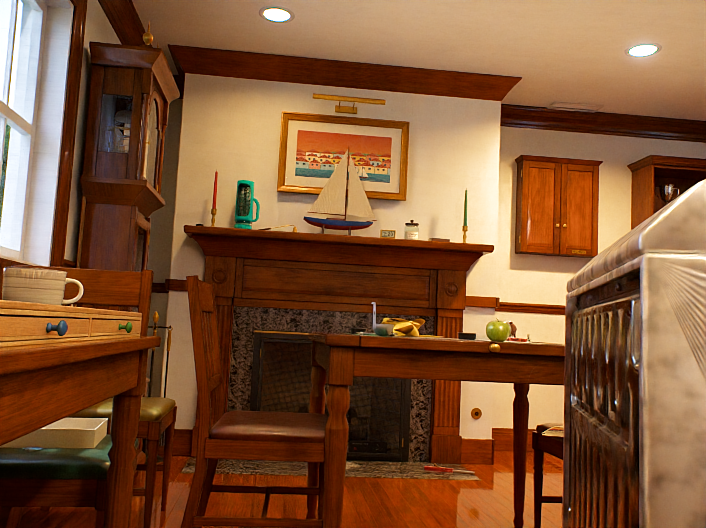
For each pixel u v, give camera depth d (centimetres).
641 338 75.4
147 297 197.3
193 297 211.1
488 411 412.3
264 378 417.9
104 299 195.7
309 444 208.6
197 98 410.2
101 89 308.6
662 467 73.1
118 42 365.9
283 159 409.2
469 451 407.1
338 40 383.9
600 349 108.0
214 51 404.4
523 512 277.6
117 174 305.9
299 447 208.3
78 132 305.0
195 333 210.1
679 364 73.8
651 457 73.4
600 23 348.5
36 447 159.1
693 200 76.7
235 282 399.2
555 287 476.7
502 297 471.7
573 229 470.0
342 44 389.0
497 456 436.8
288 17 357.8
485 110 430.4
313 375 271.6
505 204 478.3
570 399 141.2
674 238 76.7
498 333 206.2
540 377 193.6
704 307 74.0
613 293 105.1
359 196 405.6
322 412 270.6
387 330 209.1
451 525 274.1
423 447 404.4
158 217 450.1
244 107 412.9
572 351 141.9
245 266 401.3
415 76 420.6
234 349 397.2
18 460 147.5
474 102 430.1
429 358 190.5
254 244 395.0
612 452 94.3
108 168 305.7
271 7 347.1
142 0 348.2
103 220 307.7
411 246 393.9
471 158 426.3
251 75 413.8
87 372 101.8
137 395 139.7
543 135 486.5
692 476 72.4
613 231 485.6
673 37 360.7
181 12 359.3
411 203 419.2
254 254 398.5
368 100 402.7
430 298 411.6
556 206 470.0
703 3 323.9
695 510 72.0
